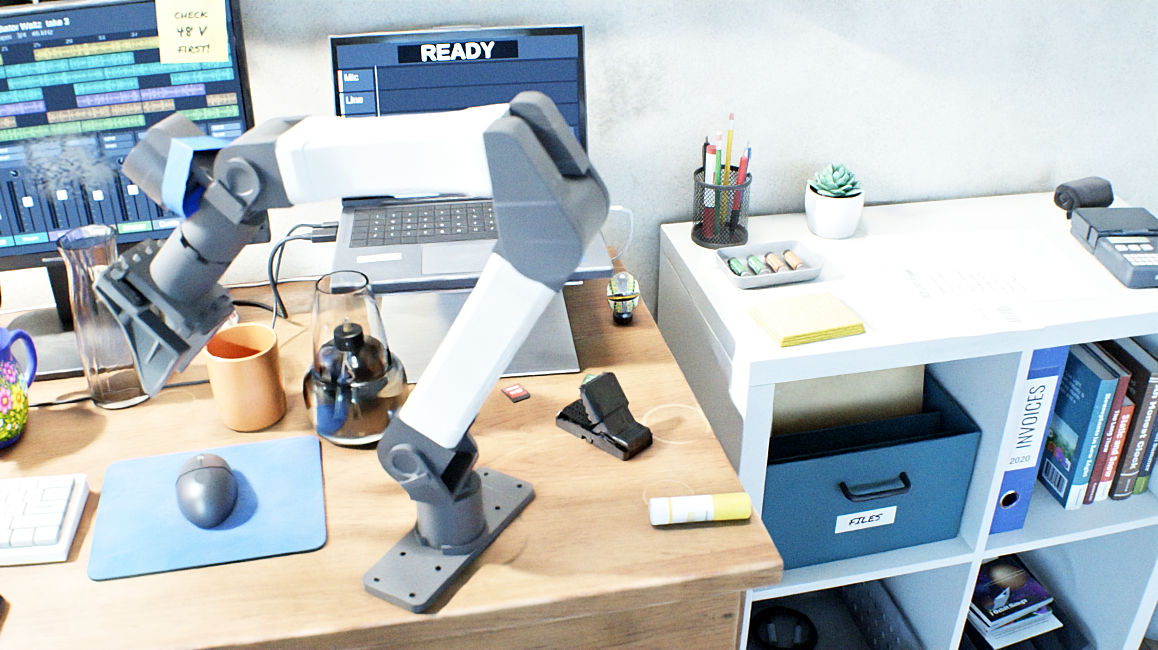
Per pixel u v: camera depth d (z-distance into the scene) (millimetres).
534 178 782
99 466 1138
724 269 1448
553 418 1220
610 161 1560
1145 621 1725
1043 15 1585
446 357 908
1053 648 1791
